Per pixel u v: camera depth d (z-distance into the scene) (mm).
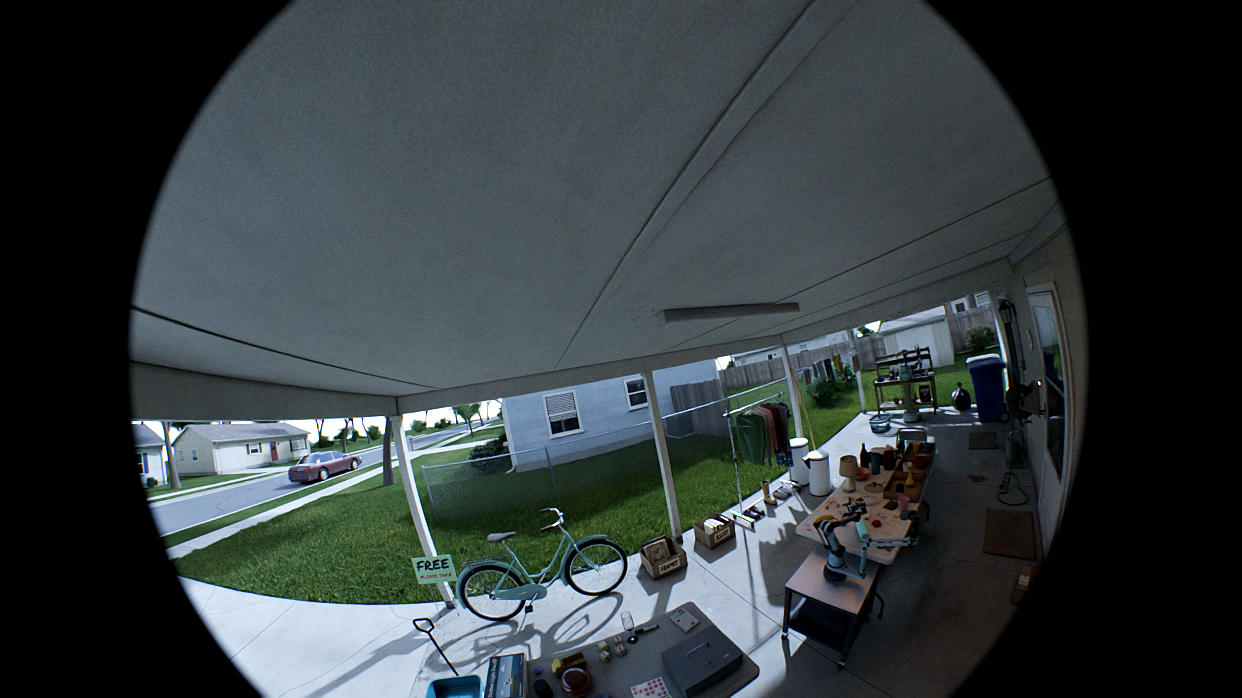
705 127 246
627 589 2019
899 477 1278
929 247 632
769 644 993
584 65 156
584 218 415
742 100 195
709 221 479
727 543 2376
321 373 794
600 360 2512
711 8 97
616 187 350
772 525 2400
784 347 3768
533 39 120
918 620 521
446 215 314
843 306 2050
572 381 2626
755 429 2853
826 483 2519
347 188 190
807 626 893
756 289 1039
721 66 158
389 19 59
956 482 1273
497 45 117
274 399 673
